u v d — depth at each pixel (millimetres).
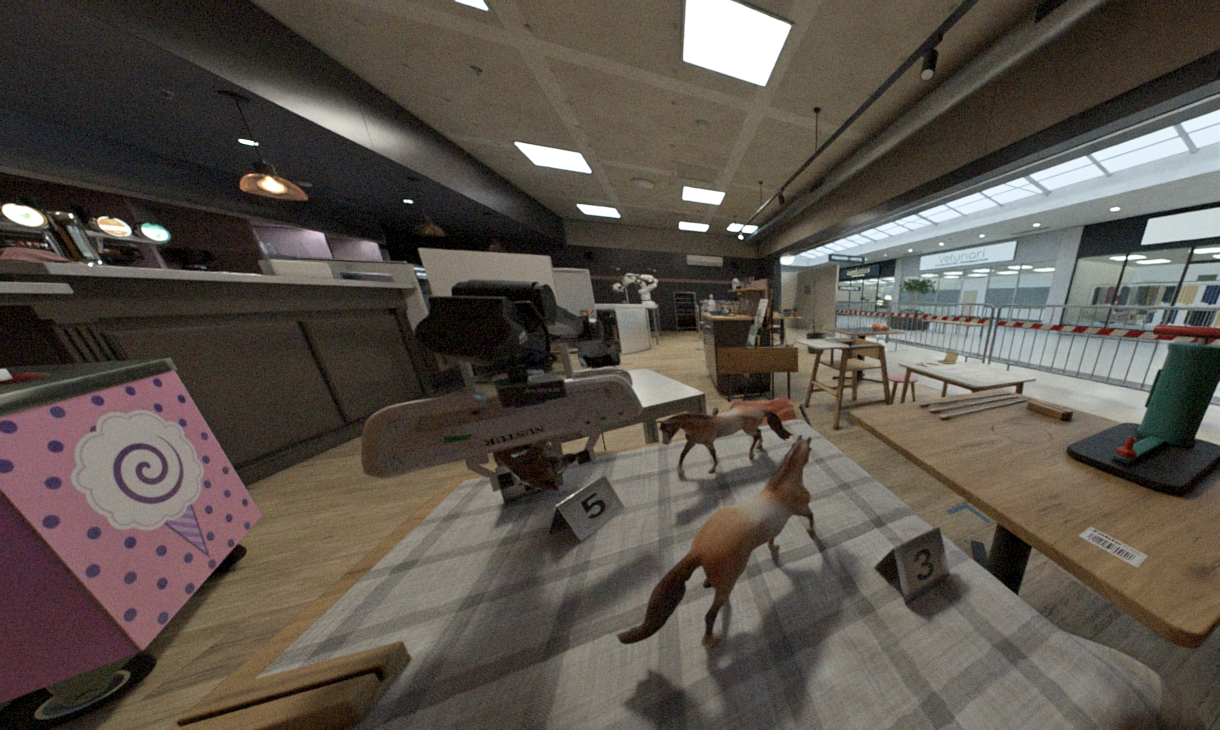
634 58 2141
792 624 267
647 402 764
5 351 933
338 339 1770
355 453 1622
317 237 3766
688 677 229
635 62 2177
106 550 610
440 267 2274
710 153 3518
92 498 612
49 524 547
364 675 210
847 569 323
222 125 2108
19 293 876
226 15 1657
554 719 205
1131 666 273
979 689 223
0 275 889
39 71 1612
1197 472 496
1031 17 1656
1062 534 380
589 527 366
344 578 305
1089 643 293
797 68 2207
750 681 227
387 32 1962
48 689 575
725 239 7977
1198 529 392
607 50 2075
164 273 1118
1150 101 1548
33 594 539
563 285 3653
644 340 4892
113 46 1437
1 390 557
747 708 212
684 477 484
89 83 1699
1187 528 394
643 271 7412
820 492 453
